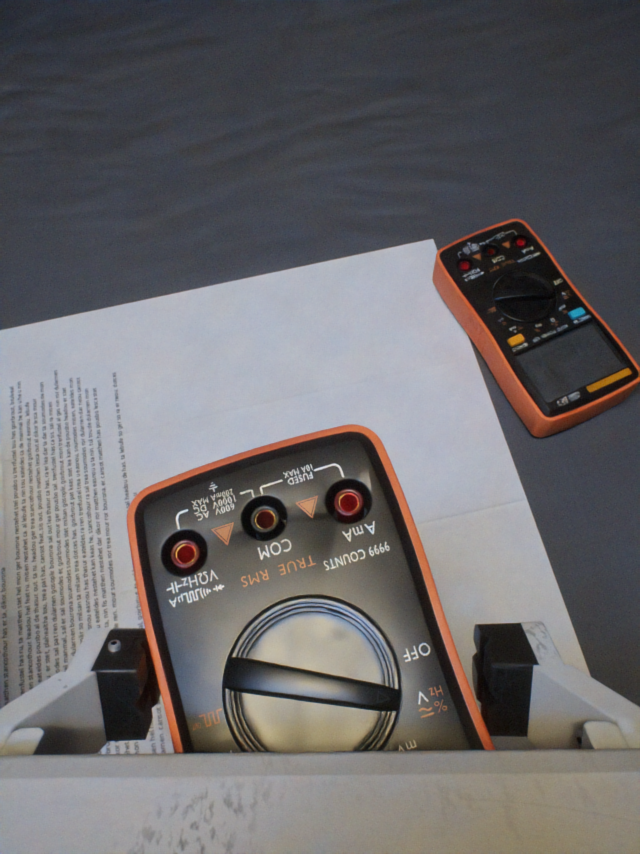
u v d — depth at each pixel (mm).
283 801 100
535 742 144
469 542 378
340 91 524
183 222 481
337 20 557
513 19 545
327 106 519
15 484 408
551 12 546
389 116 511
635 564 368
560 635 355
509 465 394
